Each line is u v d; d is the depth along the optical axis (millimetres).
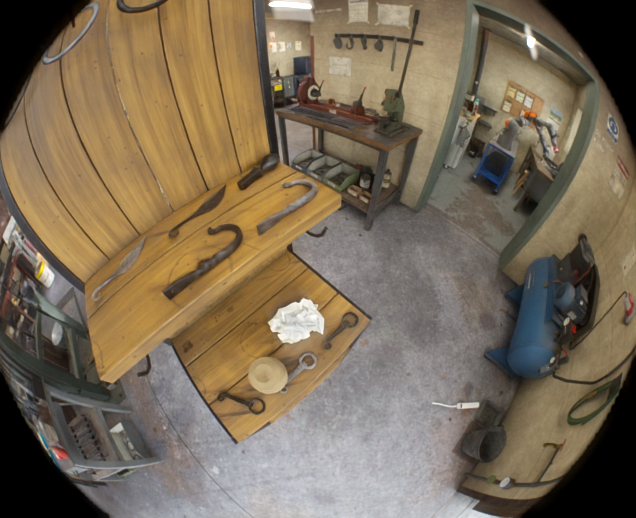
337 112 1610
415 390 1100
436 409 999
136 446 673
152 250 271
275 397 413
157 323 203
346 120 1531
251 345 490
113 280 236
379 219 2027
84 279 227
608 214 442
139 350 187
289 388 427
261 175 362
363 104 1756
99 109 136
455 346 1250
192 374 432
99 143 164
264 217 305
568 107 1157
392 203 2180
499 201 2304
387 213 2081
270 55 3795
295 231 299
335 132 1492
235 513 554
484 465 591
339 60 1559
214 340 493
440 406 1007
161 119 219
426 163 1691
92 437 415
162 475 634
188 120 251
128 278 240
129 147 205
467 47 766
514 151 1998
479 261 1695
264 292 582
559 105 1326
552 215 965
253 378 375
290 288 590
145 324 200
